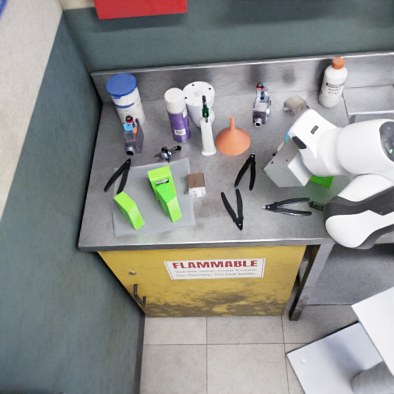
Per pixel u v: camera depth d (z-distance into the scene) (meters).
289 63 1.149
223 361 1.682
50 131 0.931
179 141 1.171
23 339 0.776
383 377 1.226
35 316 0.826
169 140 1.188
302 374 1.615
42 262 0.866
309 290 1.383
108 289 1.306
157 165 1.143
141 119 1.210
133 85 1.106
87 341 1.105
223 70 1.173
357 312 0.933
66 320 0.975
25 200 0.806
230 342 1.718
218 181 1.097
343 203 0.642
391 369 0.865
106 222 1.064
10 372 0.727
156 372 1.685
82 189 1.115
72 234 1.033
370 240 0.634
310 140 0.723
